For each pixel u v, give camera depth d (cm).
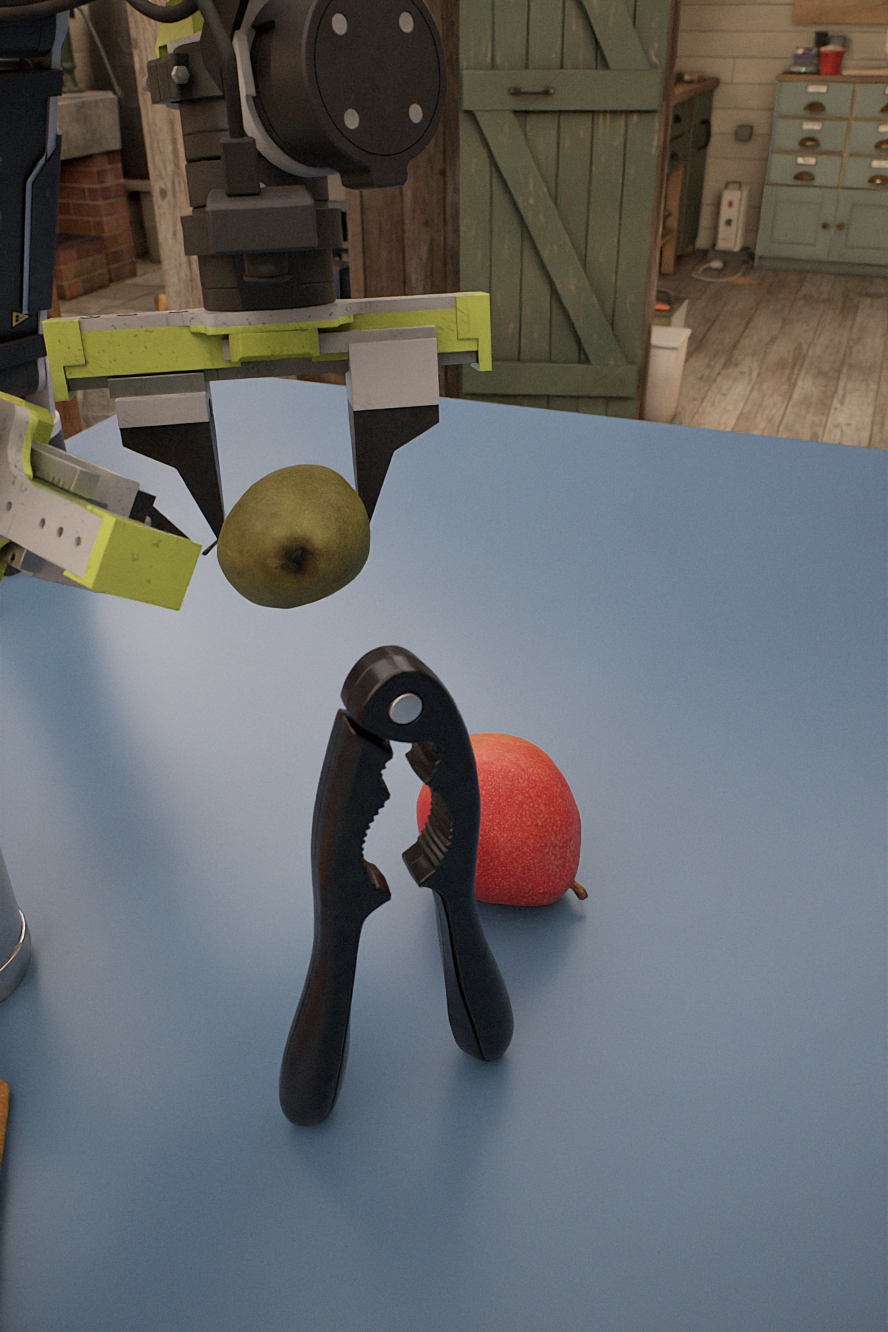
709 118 567.8
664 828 53.8
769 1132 39.3
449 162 333.3
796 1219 36.5
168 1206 37.1
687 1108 40.2
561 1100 40.6
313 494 44.2
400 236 350.7
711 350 440.7
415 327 45.3
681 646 68.8
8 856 52.5
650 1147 38.9
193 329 44.6
